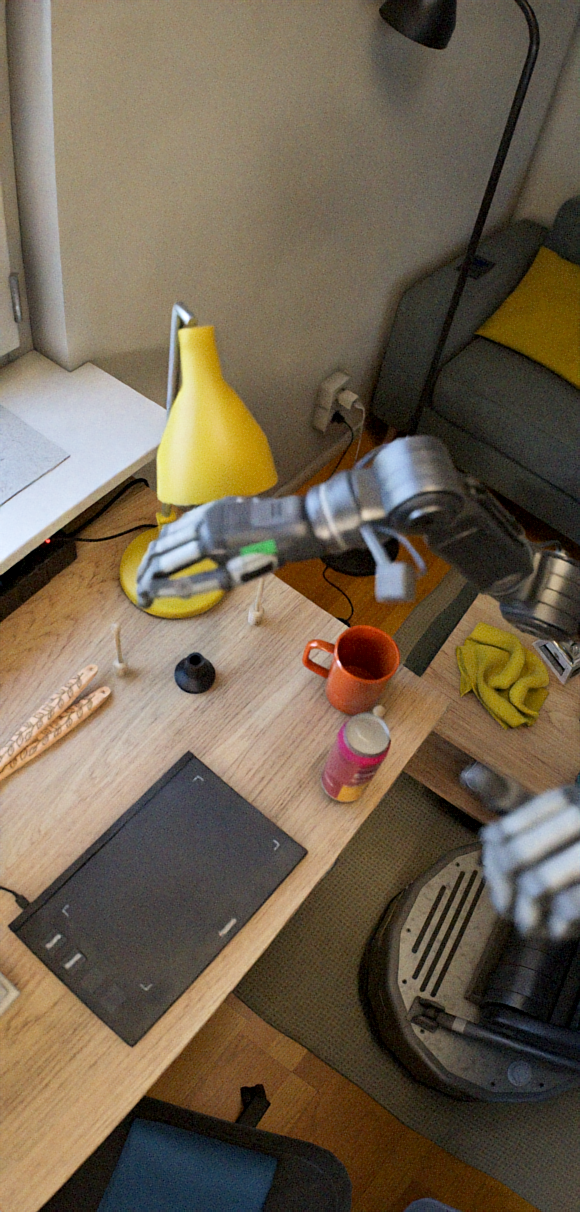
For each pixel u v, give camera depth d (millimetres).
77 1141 613
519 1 933
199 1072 1262
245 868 806
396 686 985
